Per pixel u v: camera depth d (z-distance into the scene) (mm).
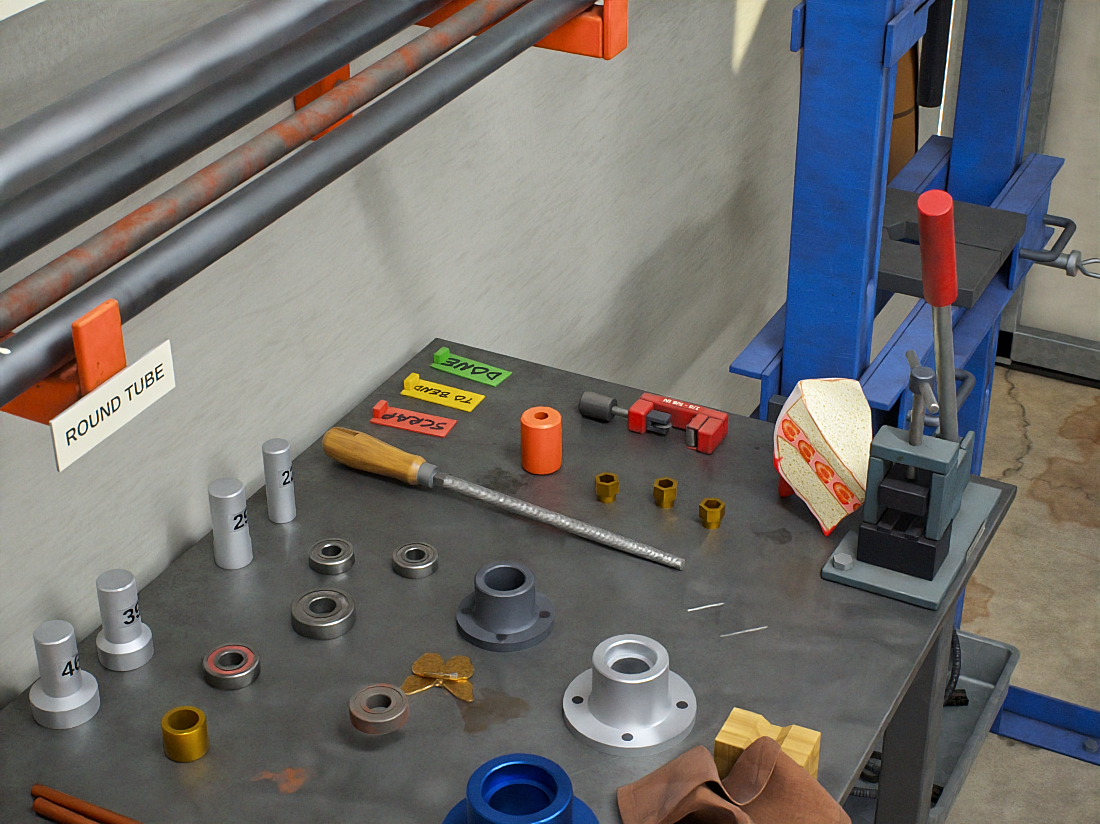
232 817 1240
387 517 1531
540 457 1572
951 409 1475
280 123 1149
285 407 1613
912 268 2006
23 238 1019
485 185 1844
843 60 1700
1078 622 2871
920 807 1687
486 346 1930
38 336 916
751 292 2632
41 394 937
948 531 1449
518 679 1357
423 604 1433
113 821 1227
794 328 1856
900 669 1364
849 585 1447
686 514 1532
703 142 2335
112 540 1437
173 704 1337
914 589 1430
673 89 2210
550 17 1309
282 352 1588
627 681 1281
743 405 2719
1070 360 3427
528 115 1891
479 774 1200
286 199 1068
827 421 1477
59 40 1253
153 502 1473
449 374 1724
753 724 1245
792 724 1314
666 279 2333
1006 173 2263
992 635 2846
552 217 1998
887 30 1660
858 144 1732
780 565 1472
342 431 1590
